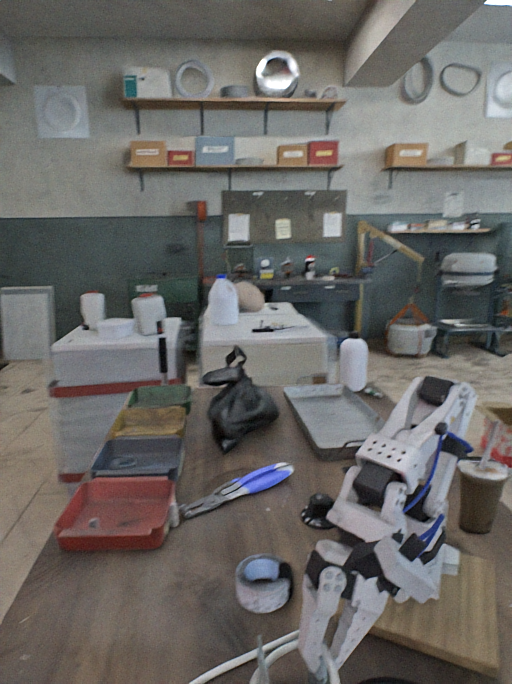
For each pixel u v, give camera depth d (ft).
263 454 2.901
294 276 16.504
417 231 16.219
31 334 16.378
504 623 1.604
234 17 13.721
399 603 1.632
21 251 16.181
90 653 1.511
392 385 12.994
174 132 15.675
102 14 13.409
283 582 1.676
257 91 15.076
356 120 16.001
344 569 1.266
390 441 1.389
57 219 16.030
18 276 16.361
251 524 2.189
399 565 1.040
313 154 15.338
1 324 16.692
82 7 12.984
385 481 1.304
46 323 16.398
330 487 2.505
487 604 1.620
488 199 16.931
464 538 2.063
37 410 11.436
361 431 3.201
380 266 17.202
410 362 15.346
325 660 1.252
